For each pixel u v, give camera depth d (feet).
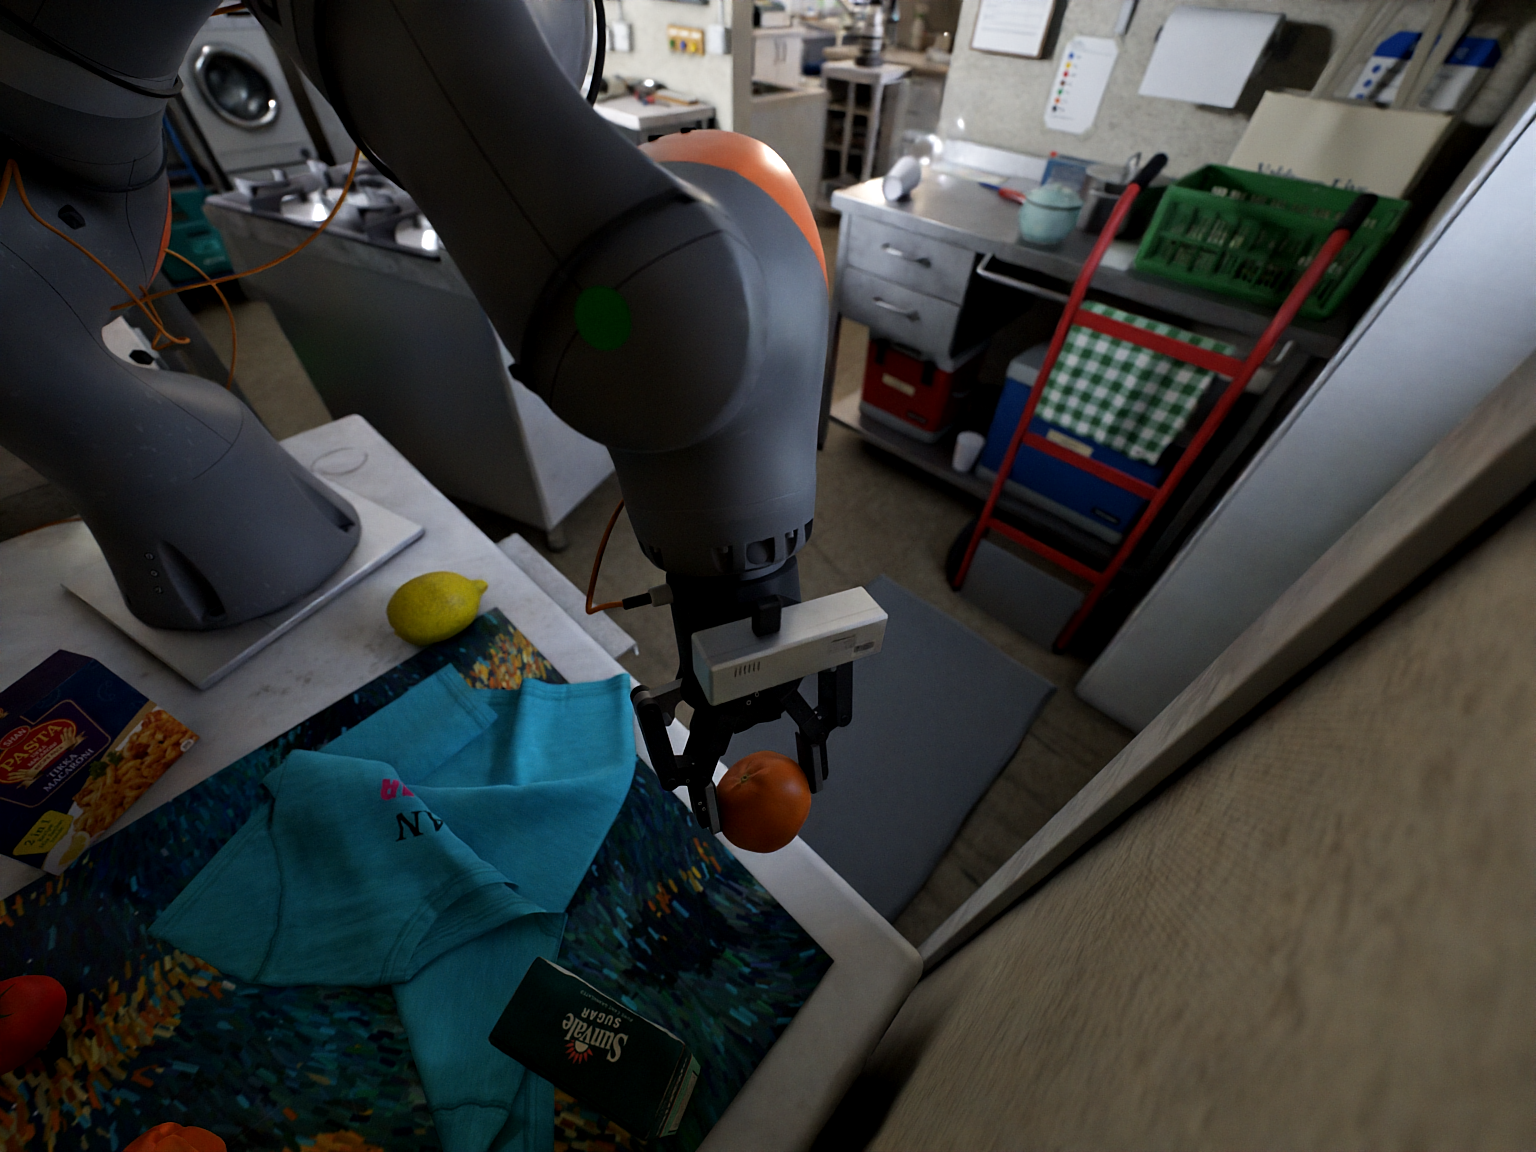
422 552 2.466
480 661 2.099
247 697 1.981
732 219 0.707
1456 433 0.692
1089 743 5.027
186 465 1.860
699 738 1.158
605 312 0.674
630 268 0.656
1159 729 1.112
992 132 6.279
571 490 6.014
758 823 1.176
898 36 14.054
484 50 0.656
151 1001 1.413
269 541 2.110
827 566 6.355
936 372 6.444
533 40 0.663
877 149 14.548
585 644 2.174
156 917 1.532
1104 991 0.719
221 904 1.550
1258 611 3.913
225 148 13.054
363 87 0.747
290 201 5.236
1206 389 4.333
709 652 0.833
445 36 0.665
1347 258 4.513
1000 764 4.834
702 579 1.010
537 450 5.353
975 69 6.097
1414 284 2.716
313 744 1.867
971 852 4.387
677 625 1.072
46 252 1.449
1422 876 0.386
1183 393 4.354
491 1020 1.398
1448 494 0.599
